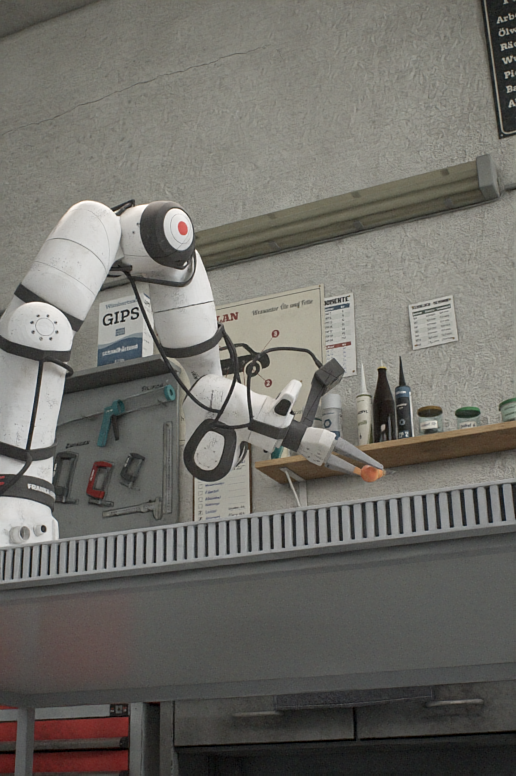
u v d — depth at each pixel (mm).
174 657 2000
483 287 3323
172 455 3593
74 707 2964
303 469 3265
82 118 4353
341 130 3759
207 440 1801
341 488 3314
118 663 2076
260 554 1072
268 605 1480
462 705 2494
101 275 1627
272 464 3220
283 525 1075
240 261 3754
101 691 2561
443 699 2518
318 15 3974
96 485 3692
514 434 2982
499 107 3499
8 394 1461
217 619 1587
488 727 2452
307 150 3796
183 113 4117
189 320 1781
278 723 2679
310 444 1785
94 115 4328
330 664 2145
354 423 3368
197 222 3913
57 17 4633
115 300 3814
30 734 2625
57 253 1590
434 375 3302
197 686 2458
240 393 1809
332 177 3710
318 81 3876
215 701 2774
